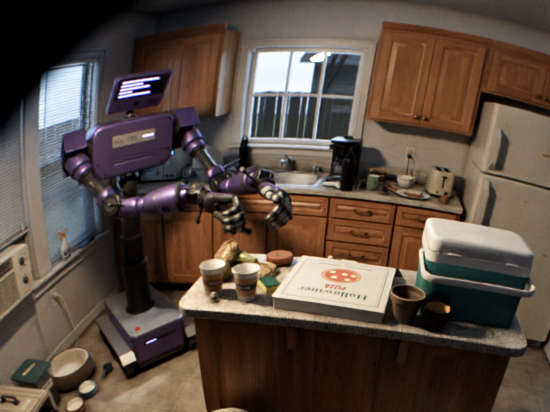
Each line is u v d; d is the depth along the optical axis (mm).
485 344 1427
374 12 2203
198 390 2367
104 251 2670
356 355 1599
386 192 2767
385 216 2788
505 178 2454
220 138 2831
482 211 2531
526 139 2249
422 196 2813
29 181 1550
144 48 1947
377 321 1404
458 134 2889
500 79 2331
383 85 2386
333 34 2320
